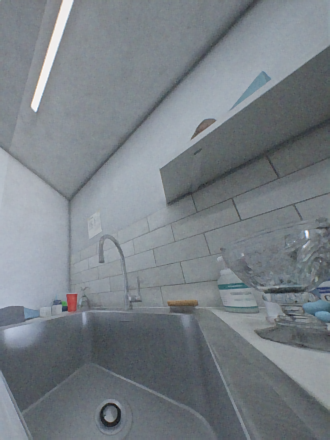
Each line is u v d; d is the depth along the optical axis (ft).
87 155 2.723
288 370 0.305
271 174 1.109
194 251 1.437
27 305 2.280
